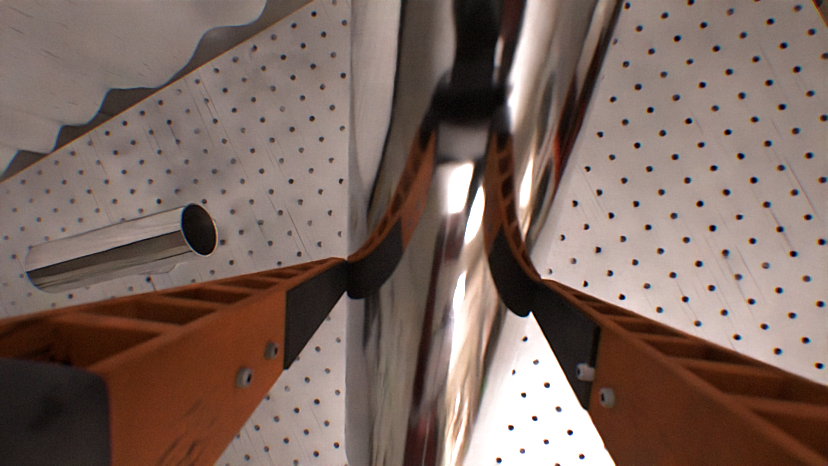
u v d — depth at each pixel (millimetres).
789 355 365
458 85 62
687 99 377
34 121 443
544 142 68
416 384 95
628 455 53
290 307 71
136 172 458
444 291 81
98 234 356
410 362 92
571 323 77
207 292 66
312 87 429
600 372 64
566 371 77
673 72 379
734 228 372
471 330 87
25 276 479
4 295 483
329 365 426
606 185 387
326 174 427
